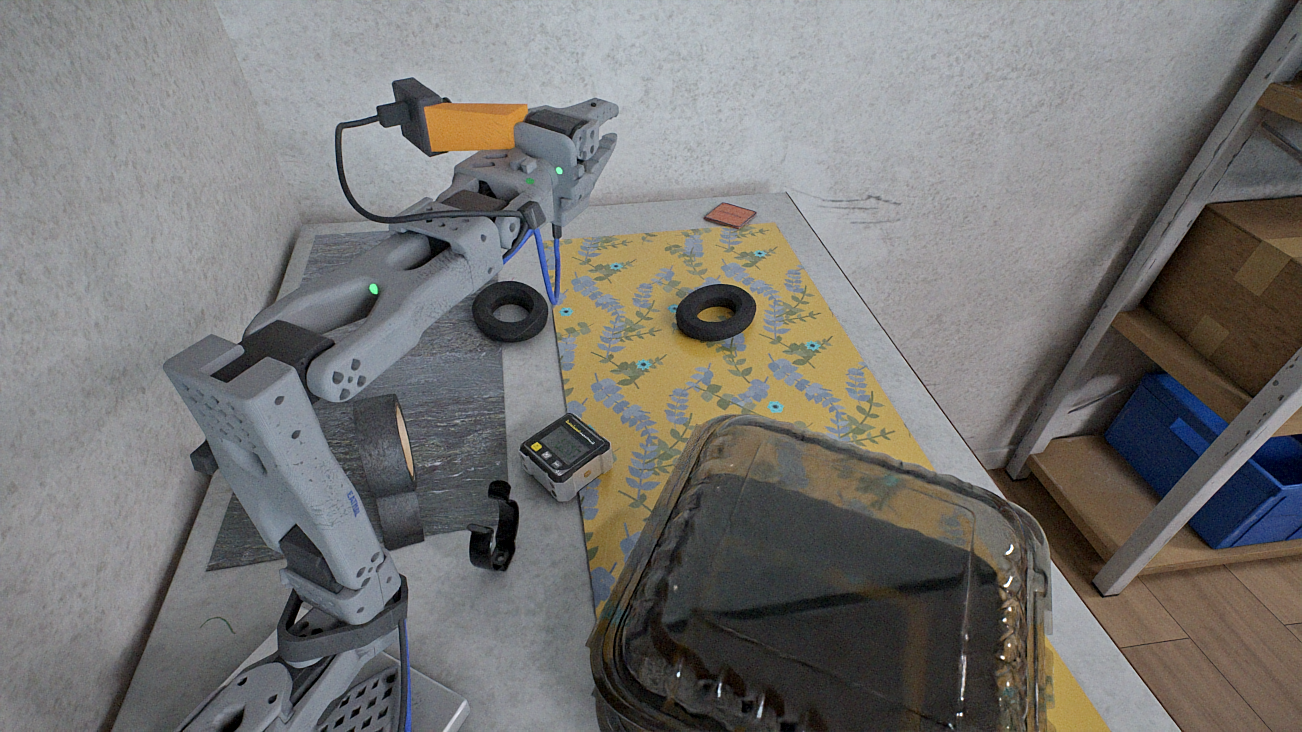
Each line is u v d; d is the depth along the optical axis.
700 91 0.912
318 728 0.402
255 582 0.507
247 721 0.353
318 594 0.375
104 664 0.459
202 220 0.651
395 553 0.526
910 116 0.999
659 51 0.868
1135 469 1.538
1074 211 1.182
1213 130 1.099
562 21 0.824
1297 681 1.318
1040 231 1.197
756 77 0.915
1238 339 1.144
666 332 0.731
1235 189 1.221
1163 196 1.199
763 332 0.735
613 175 0.966
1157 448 1.473
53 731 0.416
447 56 0.825
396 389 0.656
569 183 0.441
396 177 0.909
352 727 0.403
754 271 0.822
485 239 0.370
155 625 0.483
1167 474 1.459
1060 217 1.185
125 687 0.477
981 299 1.280
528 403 0.649
